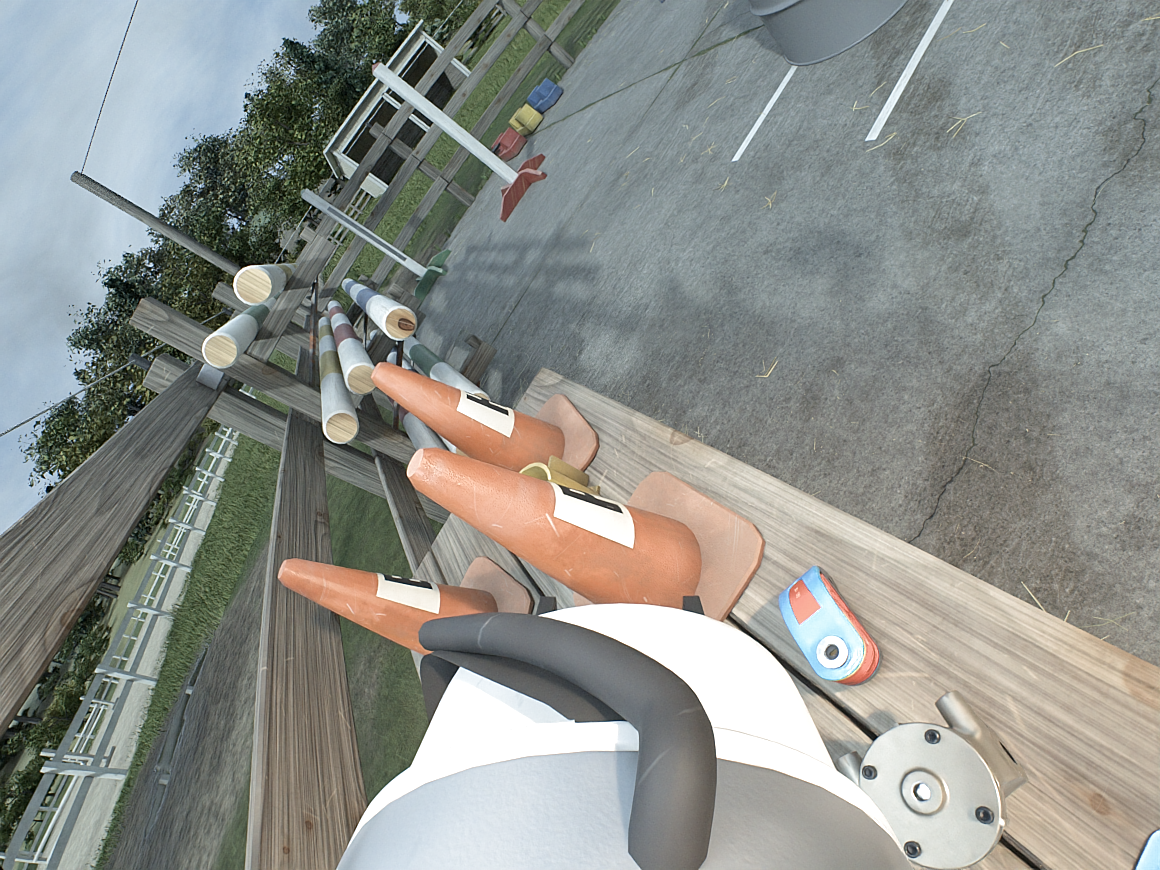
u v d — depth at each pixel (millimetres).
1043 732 265
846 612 351
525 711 73
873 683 352
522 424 759
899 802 246
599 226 2710
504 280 3455
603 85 4156
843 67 1763
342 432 1257
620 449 706
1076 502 740
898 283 1198
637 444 685
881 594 379
